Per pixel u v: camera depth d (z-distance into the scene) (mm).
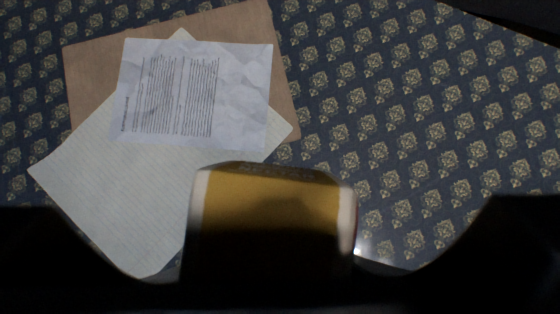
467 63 397
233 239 60
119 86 411
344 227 59
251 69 406
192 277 59
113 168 395
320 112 397
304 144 391
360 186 380
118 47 421
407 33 407
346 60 406
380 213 373
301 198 60
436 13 409
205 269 59
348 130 391
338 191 60
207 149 392
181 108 401
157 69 412
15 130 415
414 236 367
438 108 390
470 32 403
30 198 399
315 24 416
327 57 408
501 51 397
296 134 390
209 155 391
